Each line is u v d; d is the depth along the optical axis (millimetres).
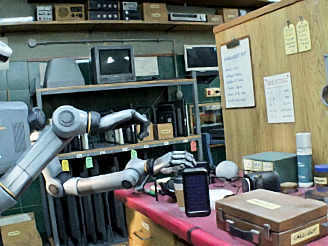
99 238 3101
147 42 3694
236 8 4168
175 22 3510
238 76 1591
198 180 1015
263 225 729
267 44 1404
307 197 1057
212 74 3775
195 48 3810
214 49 3916
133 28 3574
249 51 1504
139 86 3012
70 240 3097
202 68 3845
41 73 3229
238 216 820
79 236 2899
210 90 3990
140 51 3661
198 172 1012
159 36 3754
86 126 891
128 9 3354
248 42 1502
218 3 3978
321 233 754
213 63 3910
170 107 3418
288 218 707
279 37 1337
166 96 3771
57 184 1409
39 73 3223
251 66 1504
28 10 3170
